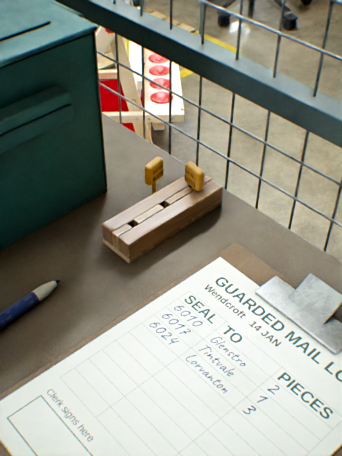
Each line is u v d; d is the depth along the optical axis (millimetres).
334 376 529
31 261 633
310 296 582
